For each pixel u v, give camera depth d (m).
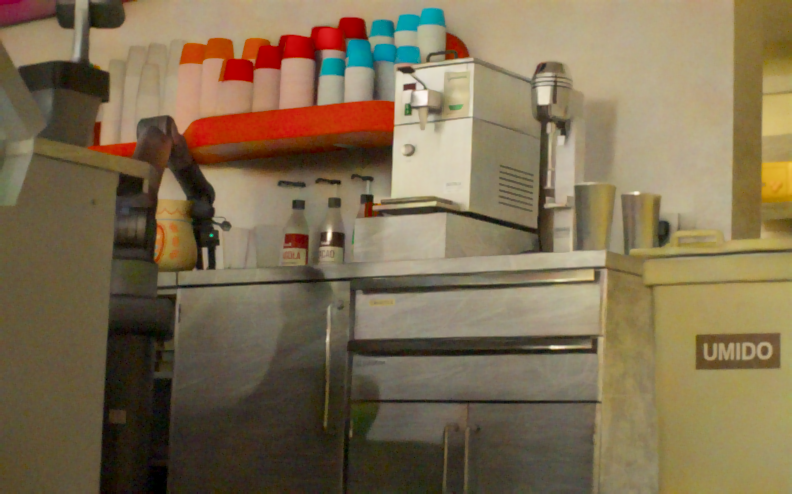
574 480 4.173
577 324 4.224
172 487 4.928
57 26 6.310
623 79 4.888
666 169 4.773
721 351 3.846
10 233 2.992
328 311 4.612
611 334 4.221
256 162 5.651
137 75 6.028
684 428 3.886
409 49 5.050
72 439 3.080
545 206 4.667
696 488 3.856
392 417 4.511
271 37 5.683
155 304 4.438
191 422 4.915
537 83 4.643
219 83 5.423
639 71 4.861
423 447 4.442
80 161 3.125
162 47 5.973
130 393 4.449
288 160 5.573
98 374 3.136
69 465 3.071
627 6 4.909
